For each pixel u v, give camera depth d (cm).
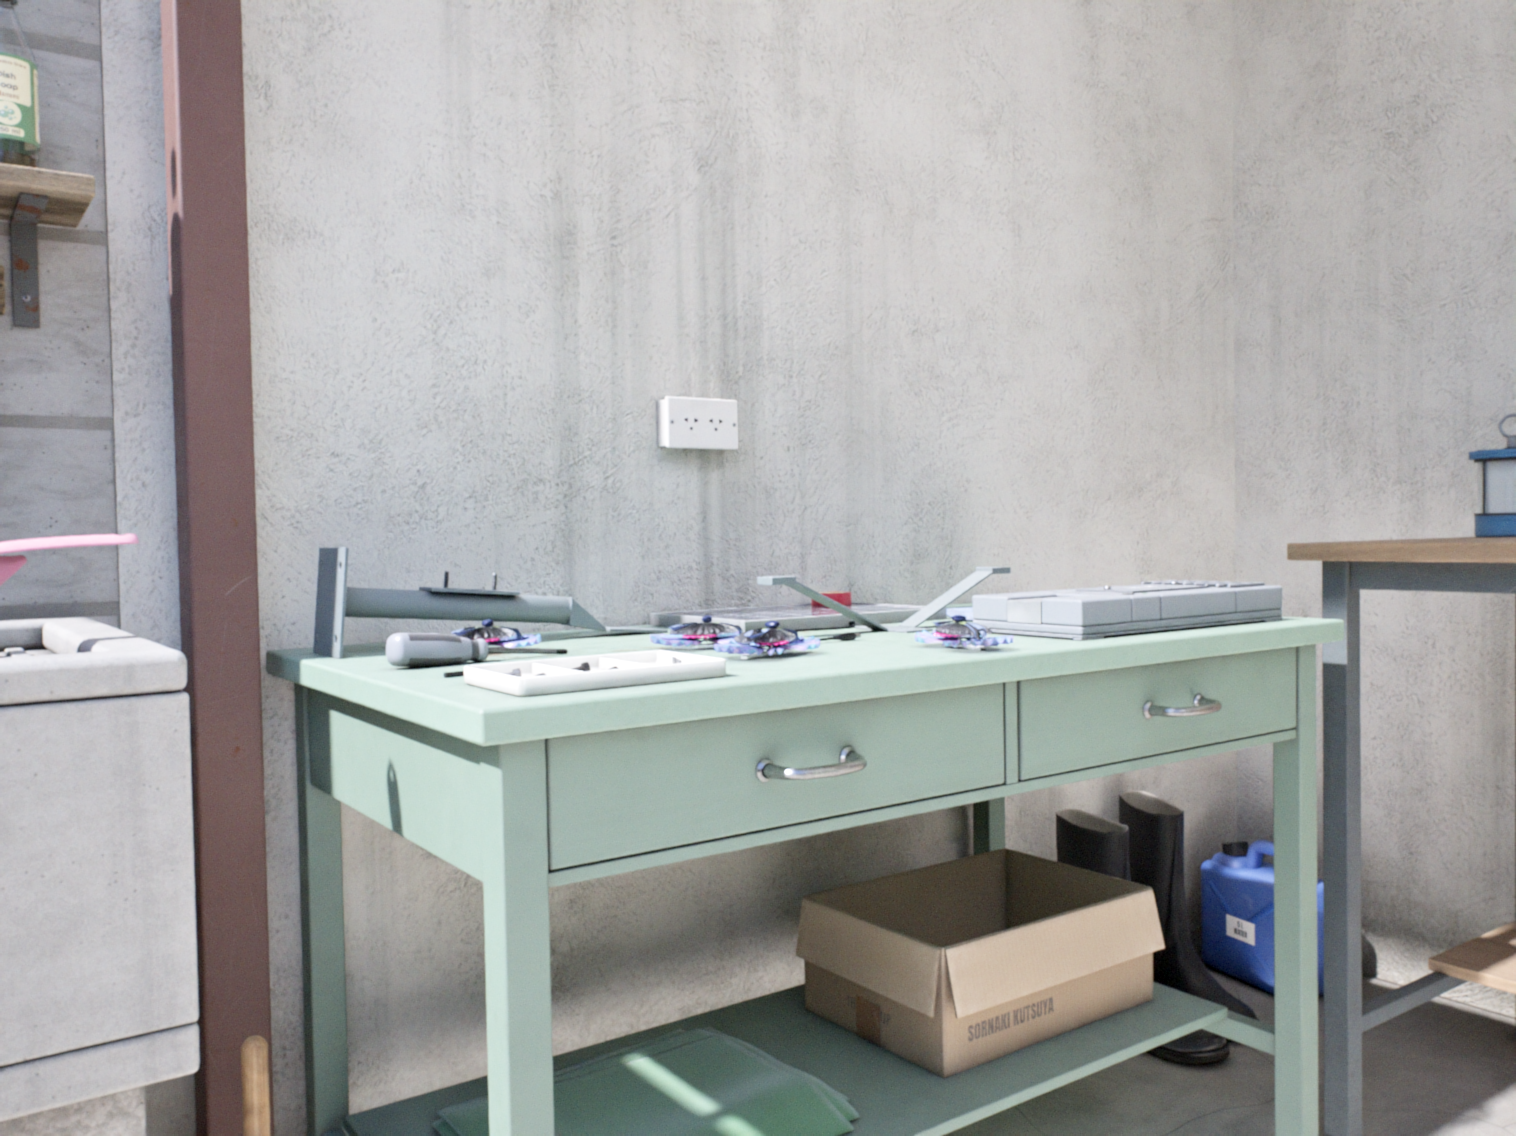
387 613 137.3
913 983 150.8
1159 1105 183.9
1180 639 139.3
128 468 134.7
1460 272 217.5
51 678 82.9
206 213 130.2
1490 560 147.6
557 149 164.3
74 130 131.4
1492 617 214.9
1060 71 222.4
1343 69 233.7
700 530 178.4
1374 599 232.0
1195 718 145.7
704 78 177.8
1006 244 214.8
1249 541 253.0
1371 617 232.5
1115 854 206.9
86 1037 84.4
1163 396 241.0
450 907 156.9
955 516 208.4
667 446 171.0
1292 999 160.3
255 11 141.8
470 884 158.5
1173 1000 172.0
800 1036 162.0
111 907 85.2
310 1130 142.4
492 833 95.4
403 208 152.2
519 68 161.0
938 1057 149.2
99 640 98.6
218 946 131.9
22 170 115.7
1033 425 219.4
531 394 162.6
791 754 110.6
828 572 192.4
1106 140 230.1
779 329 186.2
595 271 167.9
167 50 131.0
